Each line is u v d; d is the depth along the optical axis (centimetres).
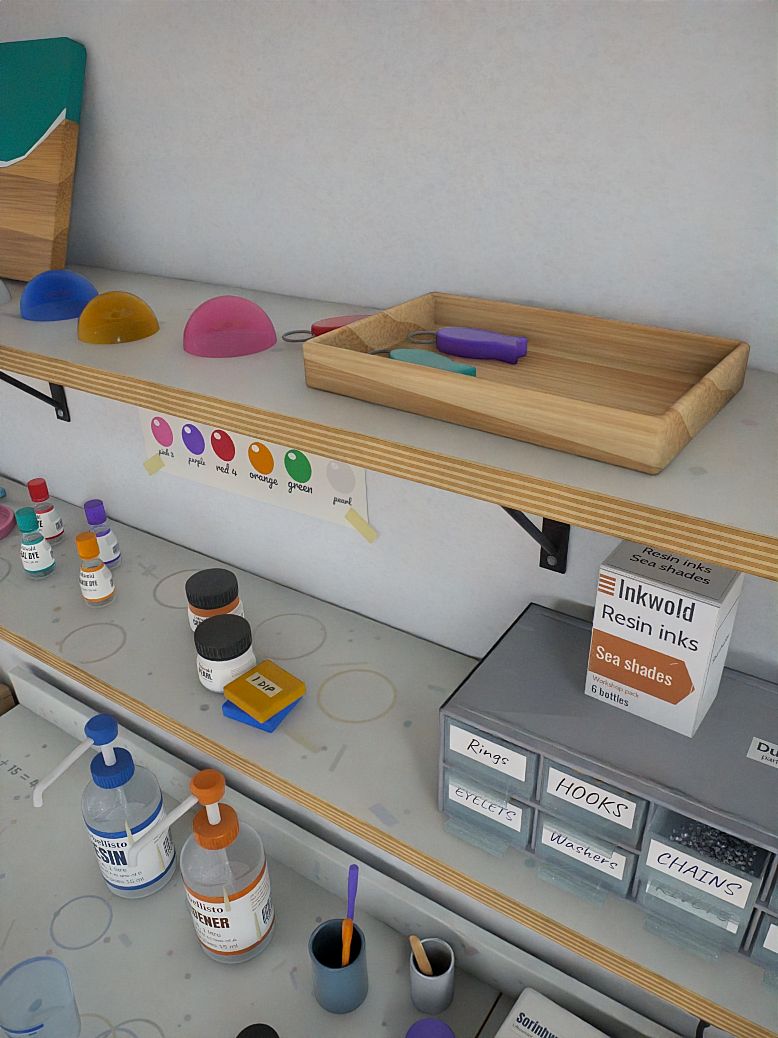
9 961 95.2
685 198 48.6
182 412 50.6
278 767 64.2
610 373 48.8
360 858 102.2
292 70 59.7
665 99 46.9
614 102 48.5
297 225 65.5
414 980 87.2
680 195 48.7
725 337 50.8
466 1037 86.6
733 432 42.1
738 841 48.6
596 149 50.2
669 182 48.7
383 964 94.1
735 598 49.9
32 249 73.3
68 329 62.0
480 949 89.2
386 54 55.1
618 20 46.4
